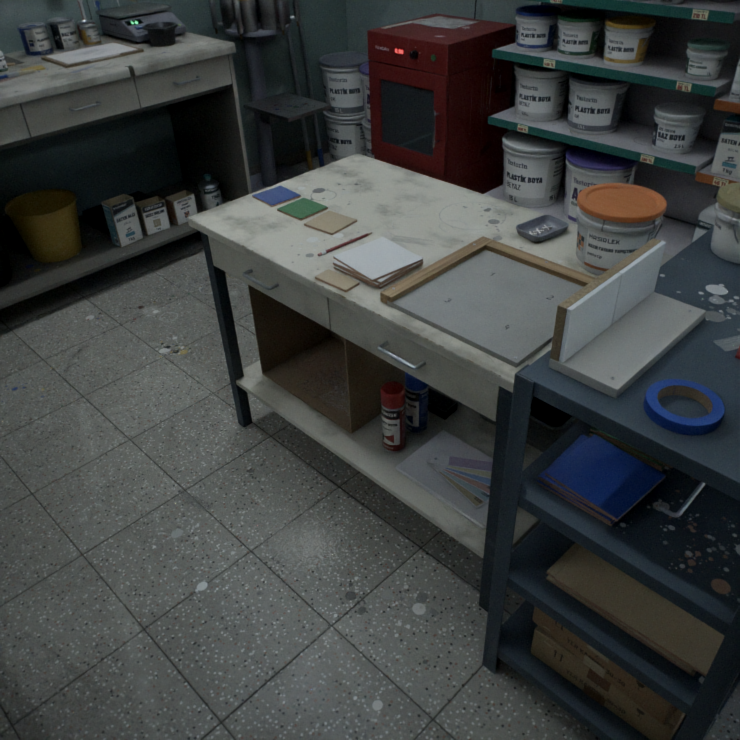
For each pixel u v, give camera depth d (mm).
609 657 1280
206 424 2358
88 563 1910
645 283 1217
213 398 2469
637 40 2687
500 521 1326
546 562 1425
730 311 1237
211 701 1586
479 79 3248
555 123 3130
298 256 1700
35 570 1897
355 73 3919
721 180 2618
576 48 2854
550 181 3243
